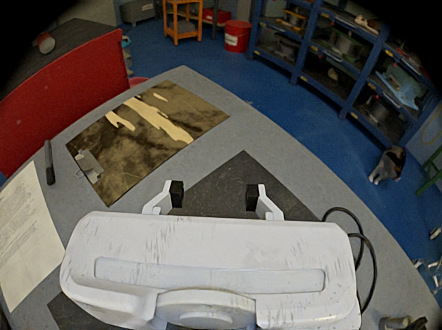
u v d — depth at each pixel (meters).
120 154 0.414
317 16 1.163
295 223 0.151
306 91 1.871
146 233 0.141
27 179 0.381
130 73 0.651
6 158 0.440
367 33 0.942
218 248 0.136
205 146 0.437
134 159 0.411
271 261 0.131
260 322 0.106
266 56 1.860
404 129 1.594
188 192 0.390
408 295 0.323
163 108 0.478
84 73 0.488
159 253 0.132
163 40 2.244
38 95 0.413
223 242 0.139
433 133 1.329
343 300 0.111
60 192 0.374
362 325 0.302
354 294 0.114
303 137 1.570
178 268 0.129
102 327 0.280
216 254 0.133
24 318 0.257
